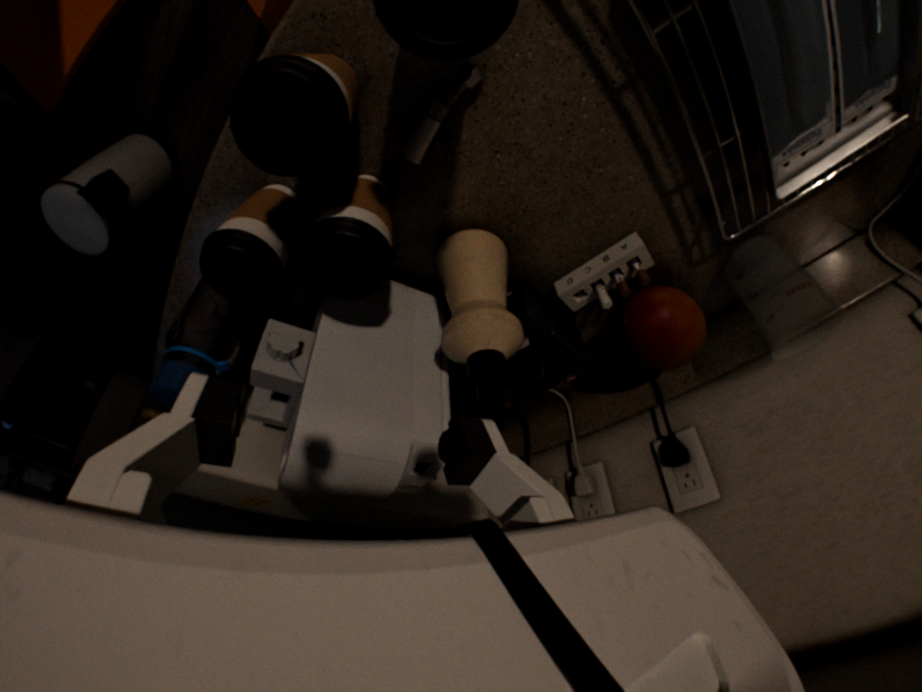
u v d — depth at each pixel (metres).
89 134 0.760
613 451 0.514
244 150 0.143
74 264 1.177
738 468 0.367
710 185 0.250
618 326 0.385
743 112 0.216
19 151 0.605
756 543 0.309
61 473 1.312
